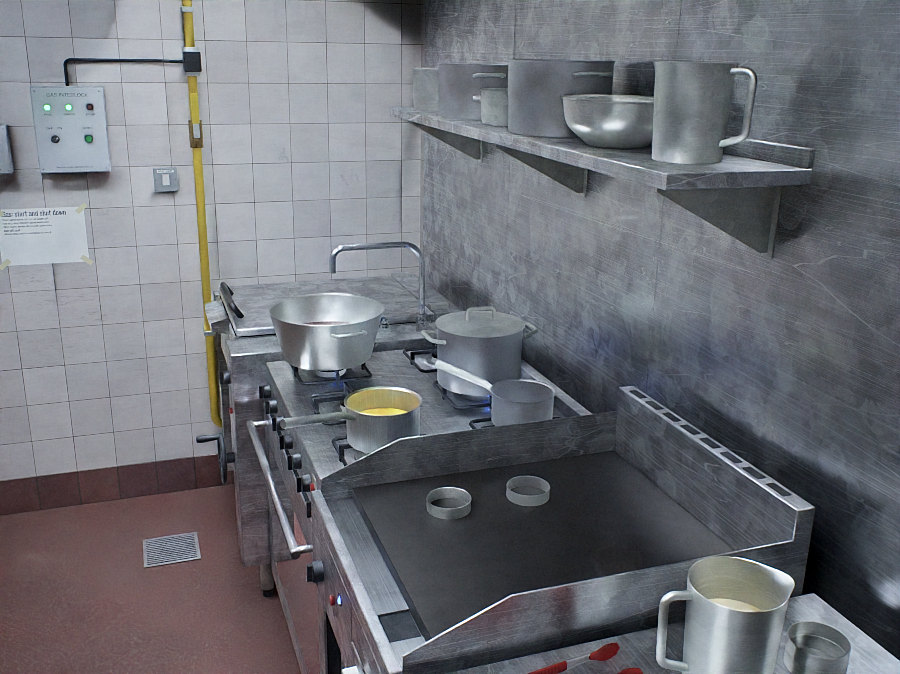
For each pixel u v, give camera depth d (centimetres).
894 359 145.4
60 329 345.0
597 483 198.5
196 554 333.1
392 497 190.6
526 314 283.2
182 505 368.7
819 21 154.6
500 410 219.1
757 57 170.4
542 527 179.8
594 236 236.9
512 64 209.0
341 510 190.2
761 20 168.5
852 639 147.1
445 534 176.5
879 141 144.5
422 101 283.1
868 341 150.3
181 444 374.6
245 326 294.3
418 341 295.6
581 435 211.0
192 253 353.2
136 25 323.0
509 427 203.6
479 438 201.8
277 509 222.8
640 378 221.0
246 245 359.4
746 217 168.1
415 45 358.5
